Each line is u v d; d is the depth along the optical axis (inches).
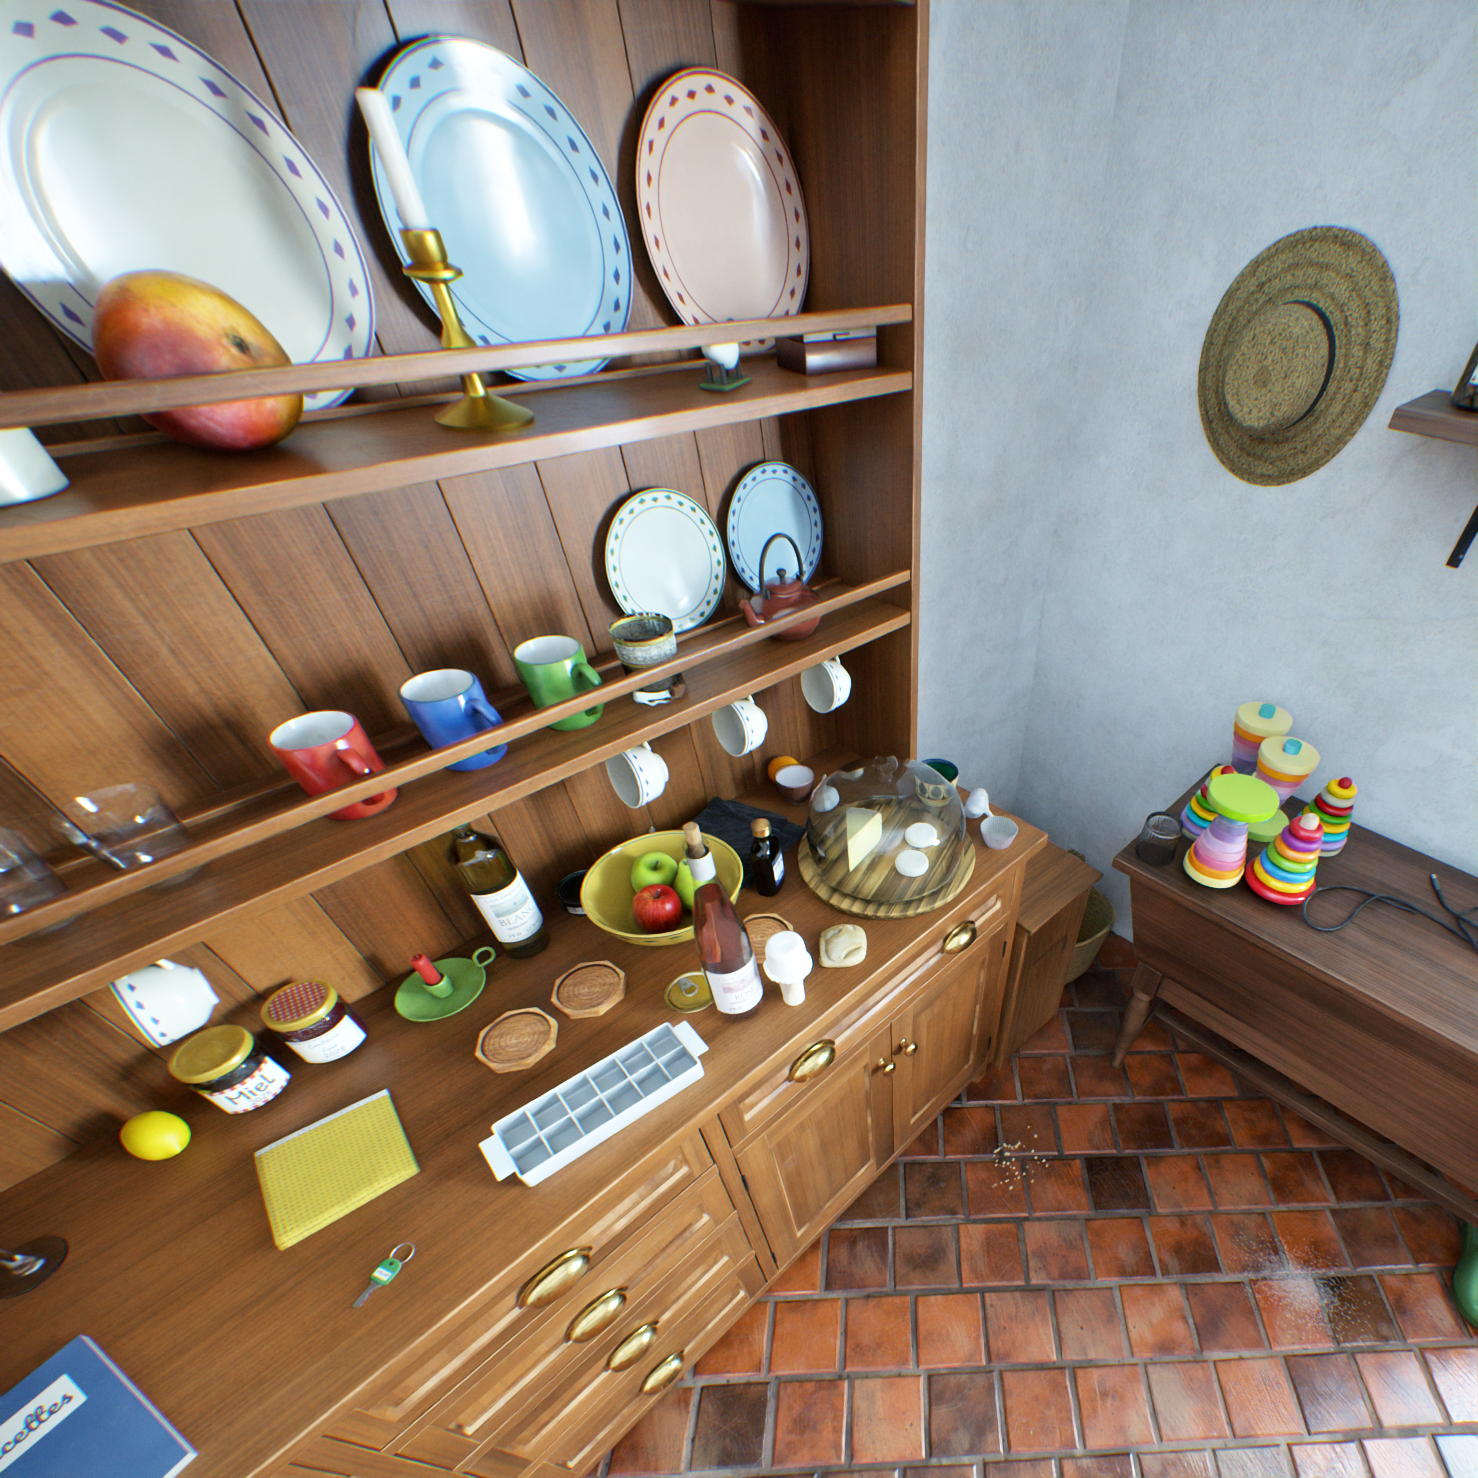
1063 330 58.93
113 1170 34.89
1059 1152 75.91
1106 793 85.77
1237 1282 67.66
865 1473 56.59
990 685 77.67
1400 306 47.41
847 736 61.02
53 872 28.42
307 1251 32.78
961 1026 65.83
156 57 22.05
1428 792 62.31
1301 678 64.12
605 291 33.23
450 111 27.19
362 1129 36.55
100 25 21.12
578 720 36.72
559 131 29.57
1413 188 44.27
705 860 34.21
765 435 43.63
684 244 34.97
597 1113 37.90
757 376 36.46
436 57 26.17
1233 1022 66.33
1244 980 60.69
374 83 25.82
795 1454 57.21
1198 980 65.18
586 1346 43.63
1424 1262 69.60
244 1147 35.95
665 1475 56.13
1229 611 65.09
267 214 25.17
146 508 21.18
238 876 29.03
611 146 31.57
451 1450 38.27
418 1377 33.52
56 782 28.59
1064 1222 70.71
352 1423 31.49
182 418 22.13
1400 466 51.79
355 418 28.21
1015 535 67.79
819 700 51.98
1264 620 63.54
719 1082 39.59
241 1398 28.92
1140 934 66.40
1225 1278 67.97
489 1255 33.00
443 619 35.78
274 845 30.36
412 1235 33.45
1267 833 61.89
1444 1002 50.86
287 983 38.83
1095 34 47.38
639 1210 40.50
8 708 26.71
